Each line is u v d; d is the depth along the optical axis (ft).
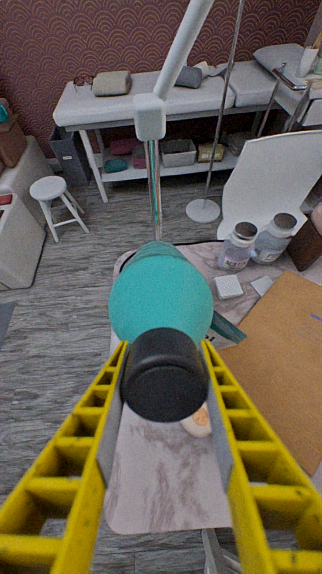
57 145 5.340
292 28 4.578
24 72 4.863
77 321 4.053
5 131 3.542
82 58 4.736
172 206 5.681
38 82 5.034
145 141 0.654
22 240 4.359
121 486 0.941
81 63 4.805
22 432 3.144
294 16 4.430
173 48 0.484
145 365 0.230
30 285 4.502
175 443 1.010
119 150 5.745
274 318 1.278
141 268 0.418
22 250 4.328
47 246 5.184
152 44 4.628
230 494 0.179
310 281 1.307
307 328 1.210
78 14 4.190
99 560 2.427
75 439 0.187
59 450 0.188
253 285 1.433
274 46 4.216
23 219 4.461
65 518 0.181
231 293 1.346
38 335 3.952
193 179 6.277
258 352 1.193
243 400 0.221
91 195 6.184
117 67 4.909
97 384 0.251
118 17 4.262
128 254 1.666
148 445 1.013
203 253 1.622
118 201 5.949
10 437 3.121
